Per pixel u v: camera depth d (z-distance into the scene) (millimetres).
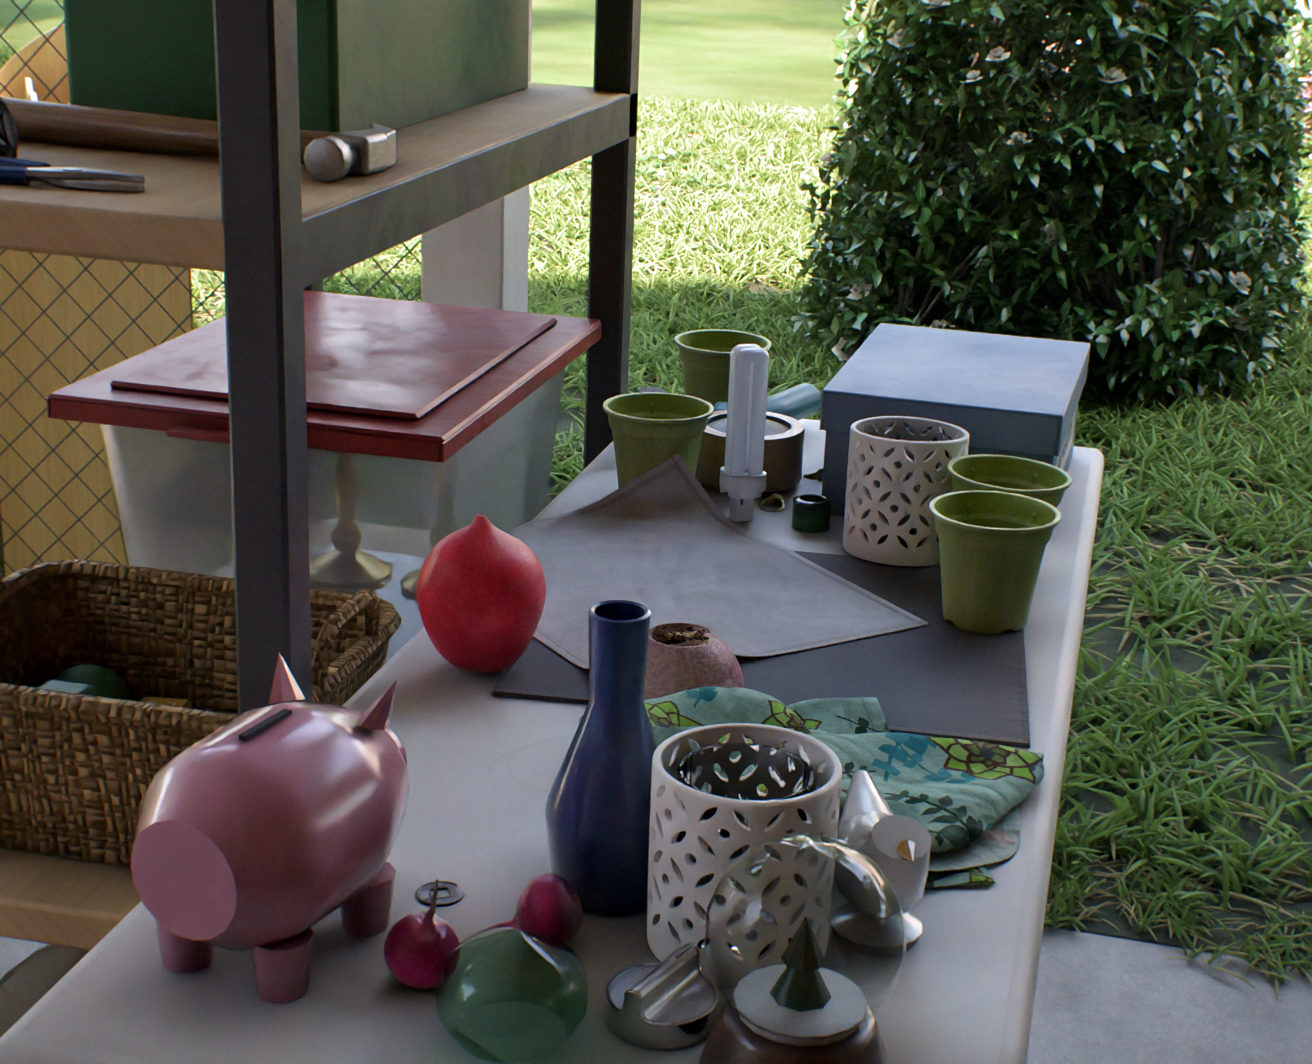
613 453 1847
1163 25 4744
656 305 5872
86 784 1356
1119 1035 2306
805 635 1416
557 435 4414
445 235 2288
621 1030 929
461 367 1696
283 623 1222
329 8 1417
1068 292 5002
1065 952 2475
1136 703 3134
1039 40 4905
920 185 4857
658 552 1573
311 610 1531
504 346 1775
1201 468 4451
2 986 1607
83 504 3439
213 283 5903
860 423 1603
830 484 1690
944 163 5198
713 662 1286
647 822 1020
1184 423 4760
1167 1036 2309
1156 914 2576
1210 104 4753
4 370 3327
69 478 3417
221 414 1551
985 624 1431
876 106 5439
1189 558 3827
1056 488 1494
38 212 1177
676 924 978
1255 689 3273
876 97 5089
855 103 5660
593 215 1911
